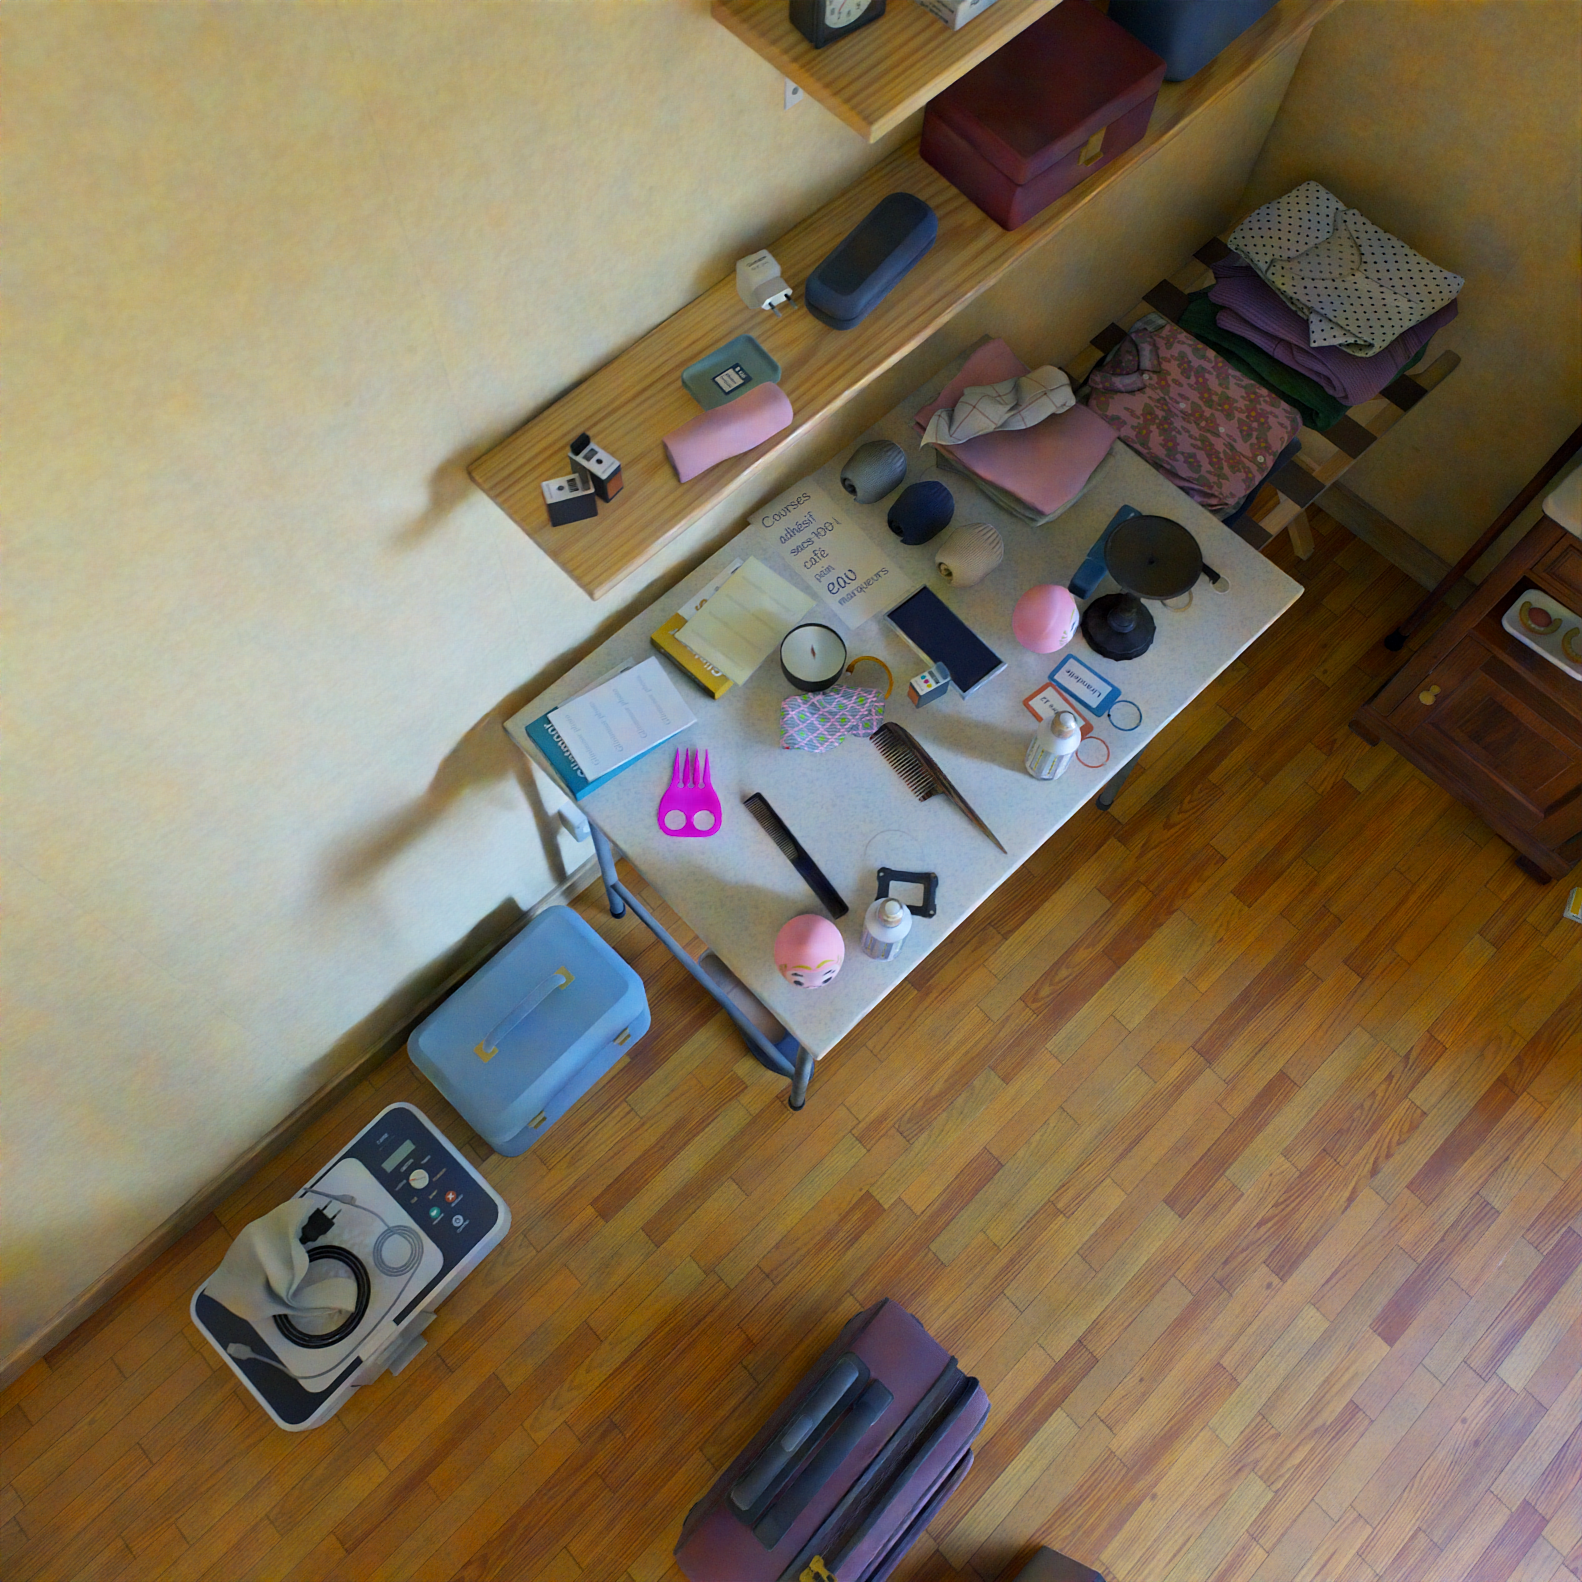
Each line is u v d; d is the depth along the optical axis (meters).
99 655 1.158
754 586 1.763
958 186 1.464
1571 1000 2.333
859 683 1.740
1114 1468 2.054
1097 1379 2.100
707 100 1.225
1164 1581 2.001
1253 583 1.801
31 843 1.265
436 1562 1.999
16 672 1.106
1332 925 2.378
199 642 1.236
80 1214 1.878
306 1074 2.103
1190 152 2.098
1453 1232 2.188
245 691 1.333
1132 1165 2.220
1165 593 1.607
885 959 1.593
